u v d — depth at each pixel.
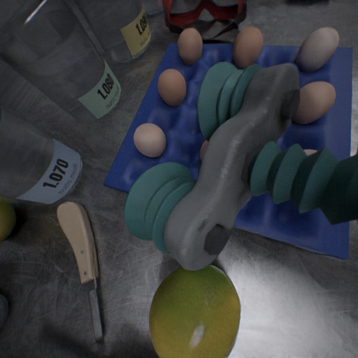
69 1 0.368
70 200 0.251
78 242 0.209
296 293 0.167
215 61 0.285
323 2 0.301
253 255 0.185
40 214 0.251
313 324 0.157
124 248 0.212
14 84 0.315
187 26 0.347
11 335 0.200
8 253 0.238
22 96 0.330
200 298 0.120
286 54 0.247
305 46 0.211
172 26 0.309
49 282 0.214
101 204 0.239
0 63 0.291
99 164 0.264
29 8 0.325
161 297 0.132
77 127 0.301
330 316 0.157
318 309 0.160
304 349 0.152
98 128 0.292
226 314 0.117
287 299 0.166
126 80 0.322
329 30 0.196
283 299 0.167
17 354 0.192
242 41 0.224
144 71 0.322
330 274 0.167
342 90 0.205
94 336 0.176
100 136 0.284
